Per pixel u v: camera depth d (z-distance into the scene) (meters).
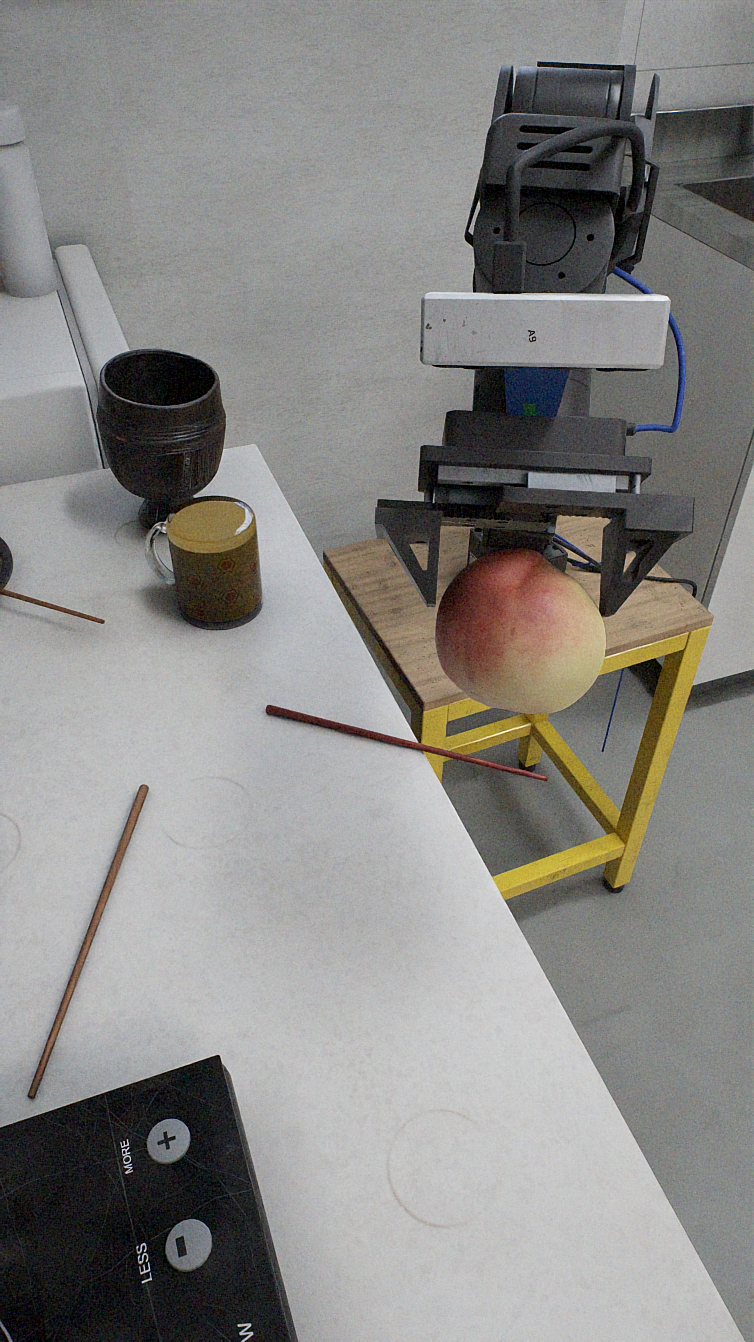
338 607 0.899
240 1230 0.451
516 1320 0.474
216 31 1.320
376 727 0.781
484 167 0.382
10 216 1.163
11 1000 0.599
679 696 1.249
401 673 1.093
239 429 1.722
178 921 0.643
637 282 0.453
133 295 1.508
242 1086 0.560
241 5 1.311
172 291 1.525
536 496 0.429
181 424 0.883
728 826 1.654
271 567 0.946
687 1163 1.239
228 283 1.548
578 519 1.323
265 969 0.616
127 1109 0.492
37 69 1.278
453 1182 0.521
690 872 1.582
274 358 1.658
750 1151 1.251
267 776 0.740
